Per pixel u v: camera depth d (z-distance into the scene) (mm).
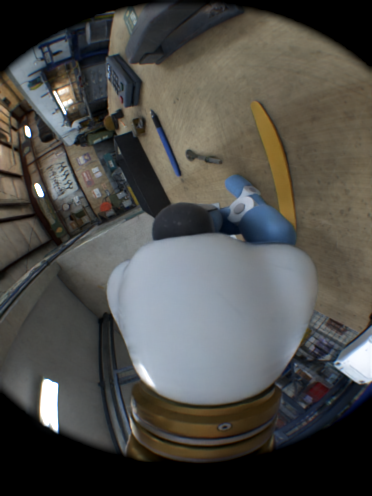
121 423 302
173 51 71
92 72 1262
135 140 358
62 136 3722
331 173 67
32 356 427
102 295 1815
